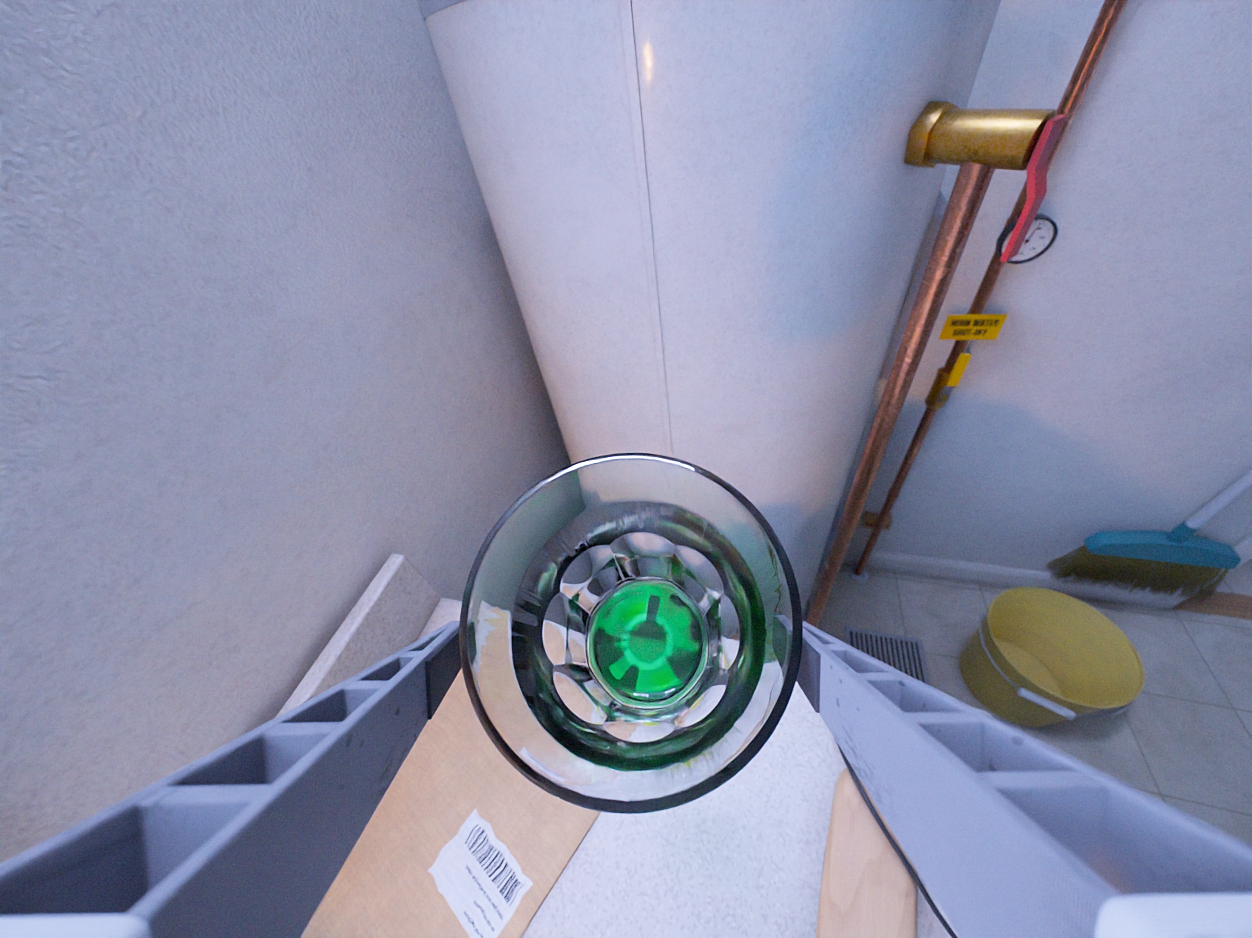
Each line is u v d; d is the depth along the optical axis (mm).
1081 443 949
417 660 99
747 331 393
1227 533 1014
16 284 232
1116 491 1010
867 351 464
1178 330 757
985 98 619
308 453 392
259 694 369
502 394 680
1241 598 1206
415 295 495
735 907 319
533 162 344
